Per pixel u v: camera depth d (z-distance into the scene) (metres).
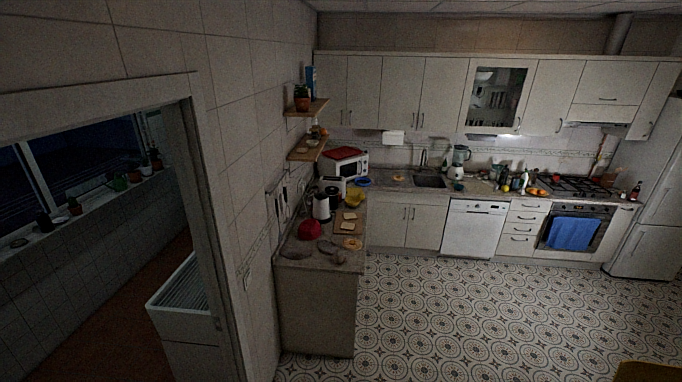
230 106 1.237
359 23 2.946
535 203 2.973
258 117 1.556
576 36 2.805
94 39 0.618
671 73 2.578
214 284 1.287
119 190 2.750
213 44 1.077
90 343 2.384
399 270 3.244
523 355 2.354
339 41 3.036
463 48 2.948
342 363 2.268
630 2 2.109
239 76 1.303
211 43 1.063
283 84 1.960
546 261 3.330
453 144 3.375
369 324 2.596
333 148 3.546
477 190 3.039
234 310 1.378
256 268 1.664
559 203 2.924
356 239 2.102
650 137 2.816
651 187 2.776
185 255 3.415
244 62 1.345
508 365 2.276
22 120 0.490
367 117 3.018
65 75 0.564
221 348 1.498
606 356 2.358
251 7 1.385
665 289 3.049
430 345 2.420
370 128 3.065
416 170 3.527
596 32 2.775
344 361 2.283
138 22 0.730
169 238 3.633
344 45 3.047
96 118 0.624
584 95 2.724
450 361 2.297
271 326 2.024
